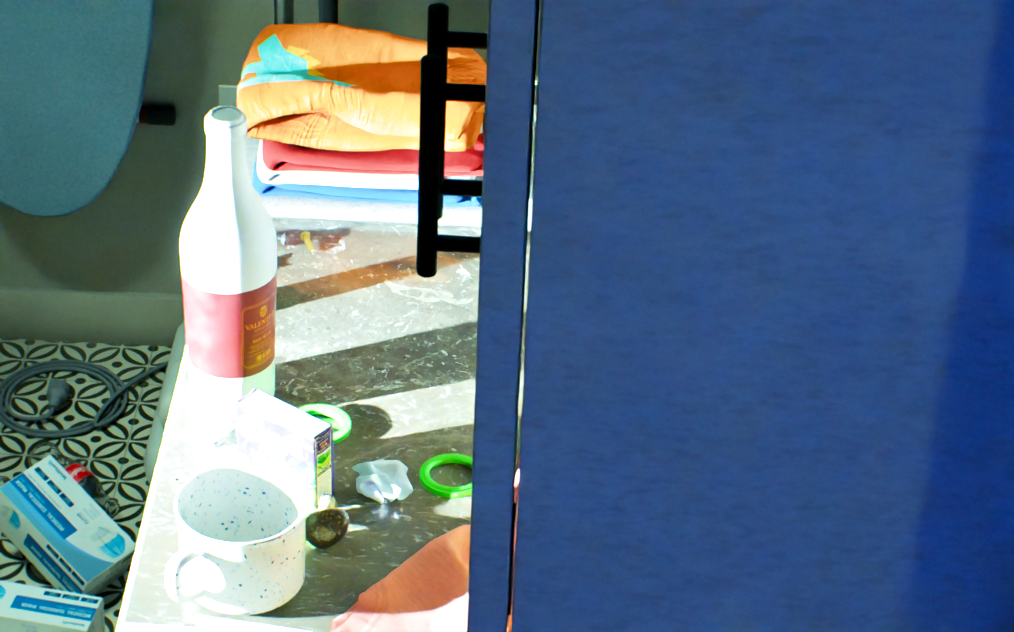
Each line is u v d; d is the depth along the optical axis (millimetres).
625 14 950
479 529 1088
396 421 2188
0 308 3882
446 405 2211
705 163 984
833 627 1110
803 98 967
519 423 2192
